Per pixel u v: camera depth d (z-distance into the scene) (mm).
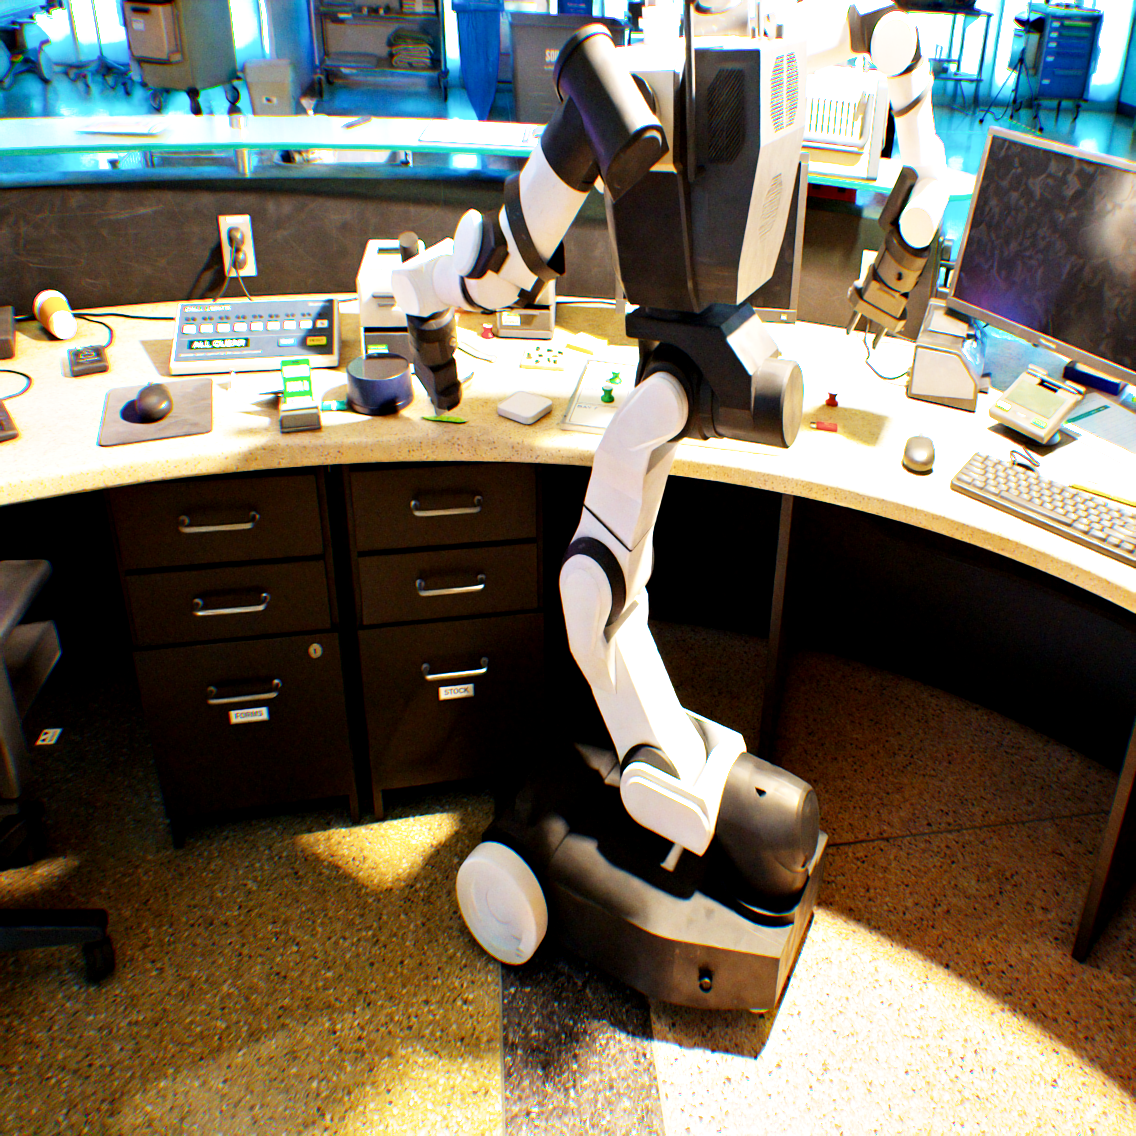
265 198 2255
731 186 1354
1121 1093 1758
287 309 2063
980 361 2110
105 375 1925
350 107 8661
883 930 2008
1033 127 10082
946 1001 1886
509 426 1856
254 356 1976
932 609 2579
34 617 2368
